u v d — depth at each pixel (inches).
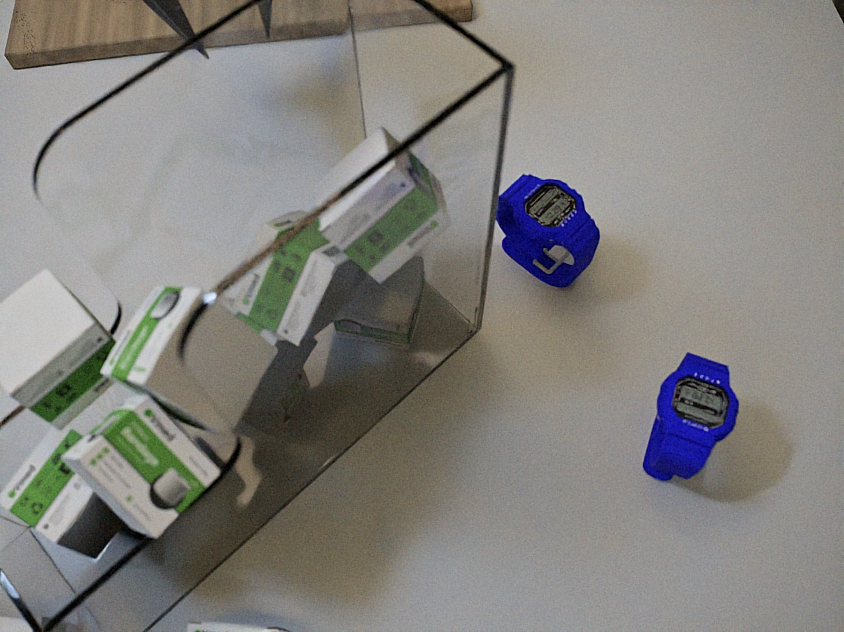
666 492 18.75
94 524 15.14
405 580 17.92
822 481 18.81
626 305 21.00
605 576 17.90
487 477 18.97
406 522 18.51
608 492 18.77
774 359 20.26
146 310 13.97
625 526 18.41
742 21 25.69
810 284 21.23
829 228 22.04
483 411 19.72
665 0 26.13
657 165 23.05
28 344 13.75
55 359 13.52
